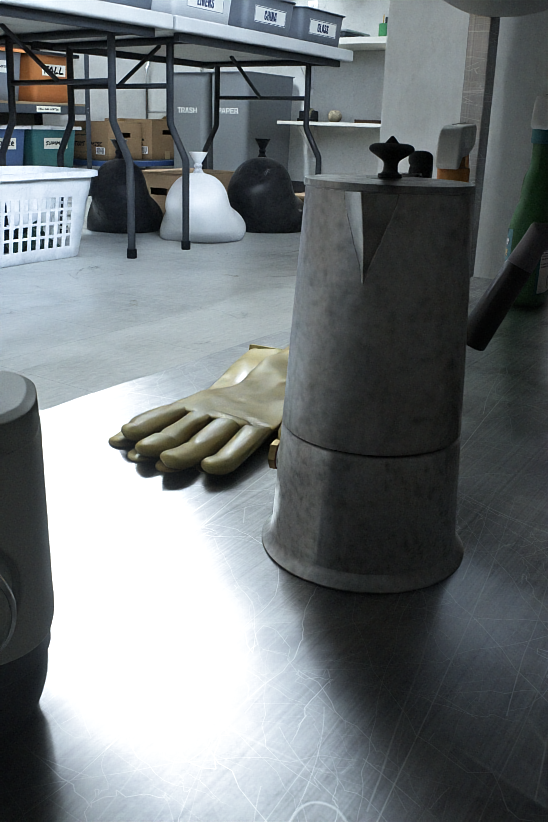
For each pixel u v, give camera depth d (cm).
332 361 36.6
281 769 27.7
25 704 28.3
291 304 197.0
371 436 36.9
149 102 552.5
